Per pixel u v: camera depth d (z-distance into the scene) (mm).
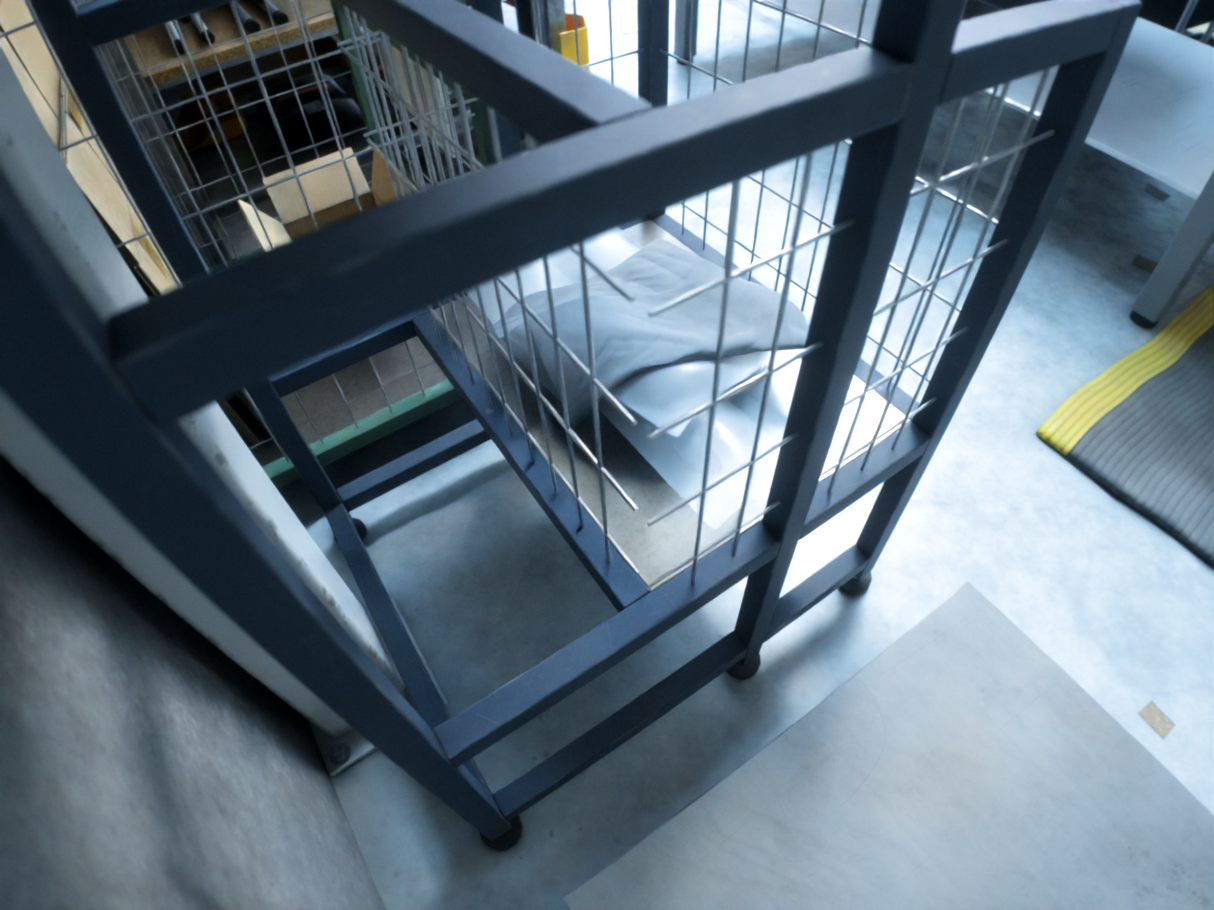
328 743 715
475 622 815
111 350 157
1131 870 549
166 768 374
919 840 583
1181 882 537
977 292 483
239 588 225
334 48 1964
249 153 1650
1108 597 801
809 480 477
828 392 399
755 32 2047
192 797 385
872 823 595
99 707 337
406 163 1558
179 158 1045
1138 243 1284
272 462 857
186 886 321
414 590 845
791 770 630
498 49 269
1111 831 573
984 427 984
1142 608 788
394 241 179
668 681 677
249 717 564
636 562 522
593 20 2160
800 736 650
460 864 646
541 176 198
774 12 2174
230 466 418
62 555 382
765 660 773
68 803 266
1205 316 1113
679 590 506
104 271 317
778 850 585
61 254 281
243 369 175
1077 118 364
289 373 672
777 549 536
